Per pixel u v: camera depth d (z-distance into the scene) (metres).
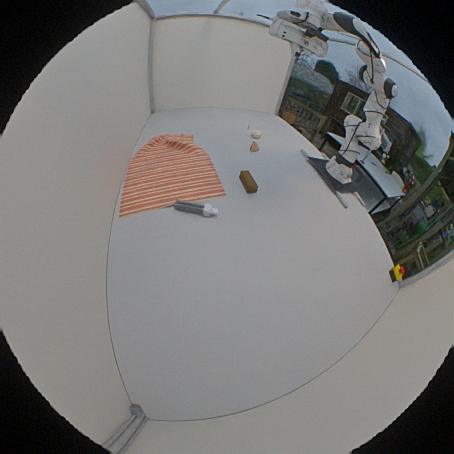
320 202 0.622
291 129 1.102
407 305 0.262
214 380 0.255
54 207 0.155
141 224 0.439
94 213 0.316
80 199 0.249
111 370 0.185
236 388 0.248
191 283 0.377
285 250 0.467
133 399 0.171
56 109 0.079
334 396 0.144
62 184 0.175
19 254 0.057
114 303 0.307
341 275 0.447
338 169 0.686
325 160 0.832
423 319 0.120
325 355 0.302
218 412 0.200
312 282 0.422
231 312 0.354
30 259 0.082
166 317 0.322
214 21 0.328
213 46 0.579
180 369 0.258
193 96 0.990
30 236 0.087
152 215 0.461
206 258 0.418
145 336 0.285
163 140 0.675
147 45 0.375
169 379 0.237
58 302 0.129
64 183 0.182
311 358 0.299
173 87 0.855
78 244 0.234
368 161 1.506
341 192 0.713
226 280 0.395
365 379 0.132
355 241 0.542
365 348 0.255
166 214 0.471
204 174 0.590
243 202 0.542
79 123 0.183
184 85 0.869
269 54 0.682
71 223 0.213
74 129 0.172
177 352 0.281
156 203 0.486
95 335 0.200
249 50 0.646
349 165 0.632
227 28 0.415
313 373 0.272
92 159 0.288
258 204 0.548
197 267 0.401
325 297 0.401
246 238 0.469
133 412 0.131
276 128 1.031
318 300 0.394
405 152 1.747
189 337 0.306
